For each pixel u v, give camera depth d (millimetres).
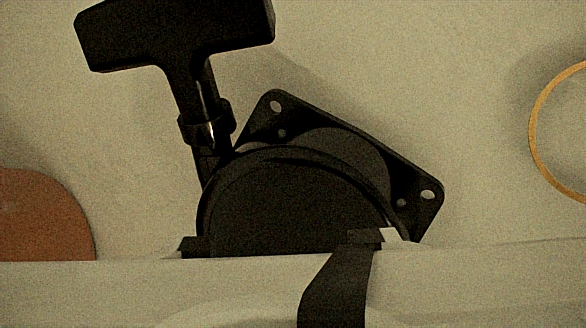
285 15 277
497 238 260
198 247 179
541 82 244
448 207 265
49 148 336
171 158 308
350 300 81
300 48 277
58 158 334
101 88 317
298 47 277
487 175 258
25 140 341
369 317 83
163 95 305
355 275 98
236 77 290
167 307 115
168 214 314
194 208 308
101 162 324
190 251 177
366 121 272
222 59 291
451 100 258
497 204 258
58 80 327
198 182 305
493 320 109
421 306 111
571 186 246
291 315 80
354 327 77
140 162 315
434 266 130
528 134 239
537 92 245
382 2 262
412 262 133
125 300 119
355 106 273
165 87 304
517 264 128
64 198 321
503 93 250
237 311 81
